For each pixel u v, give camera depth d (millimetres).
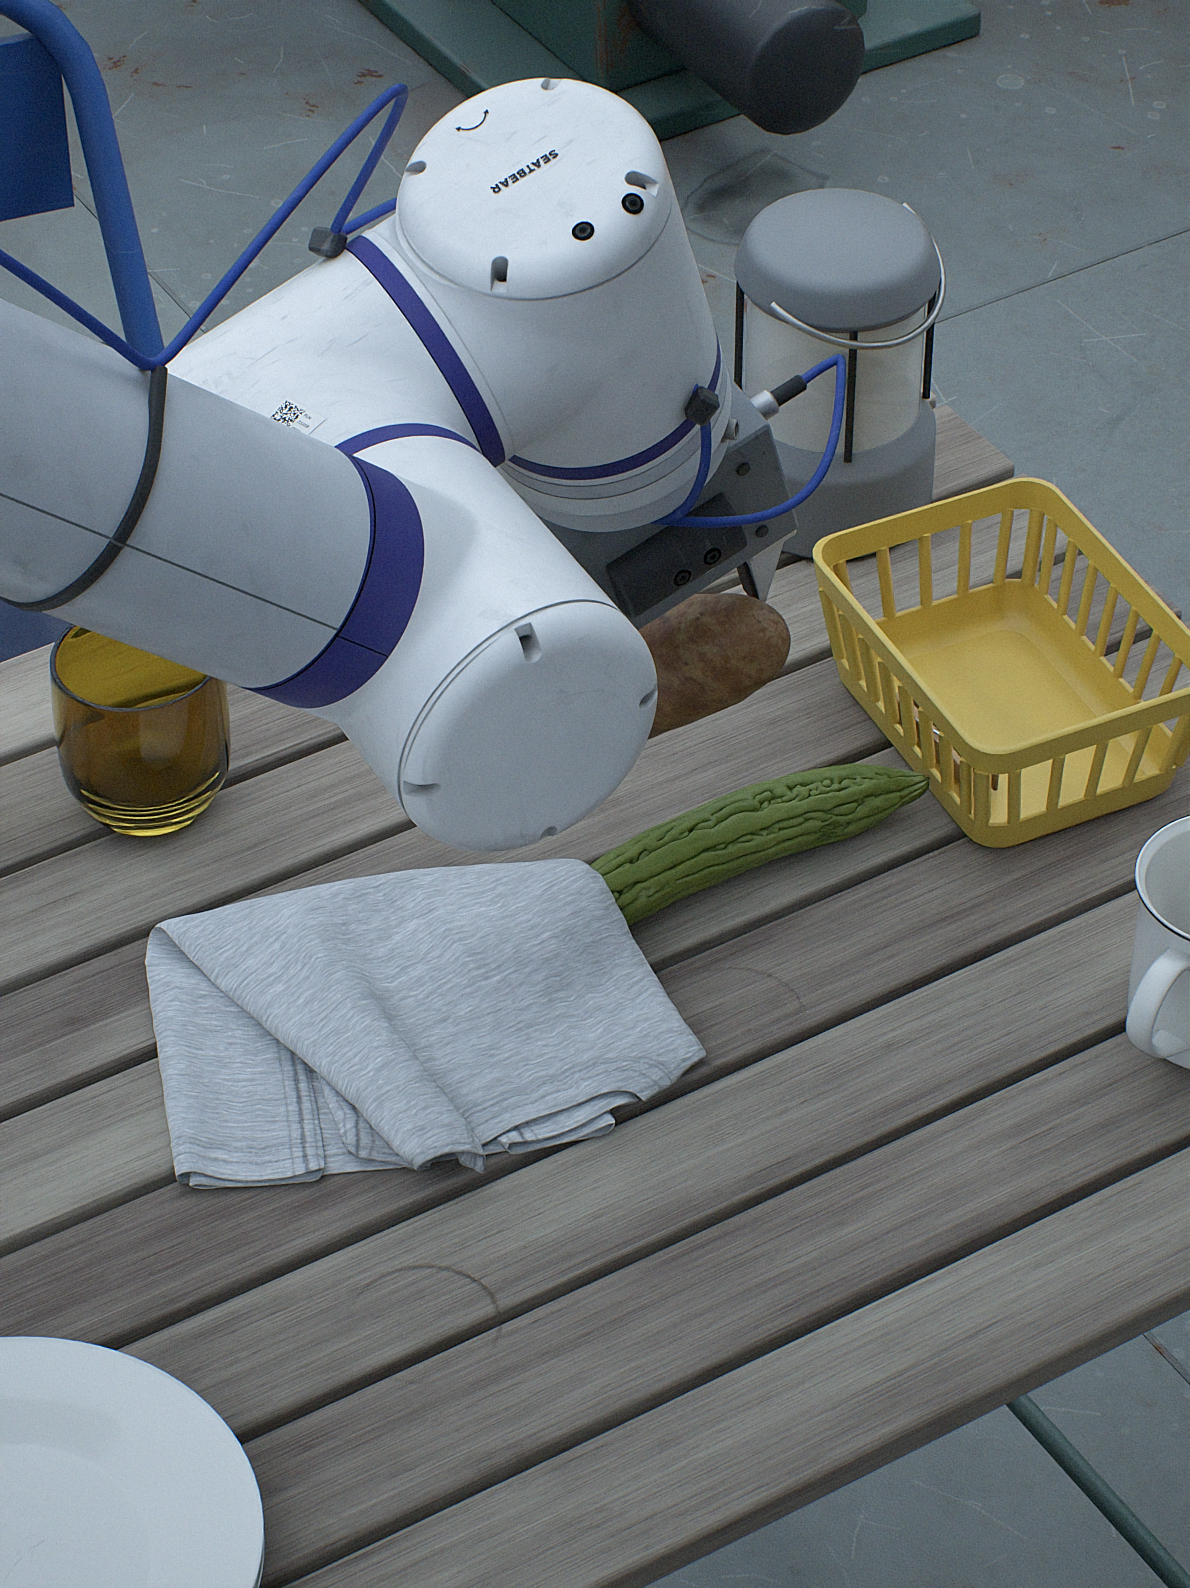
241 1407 1555
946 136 3567
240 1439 1551
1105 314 3357
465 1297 1597
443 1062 1685
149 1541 1490
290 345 1428
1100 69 3654
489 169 1438
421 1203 1640
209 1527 1484
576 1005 1705
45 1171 1650
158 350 2354
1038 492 1875
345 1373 1568
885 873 1782
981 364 3303
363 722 1339
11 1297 1599
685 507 1544
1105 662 1856
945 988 1727
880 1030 1708
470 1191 1653
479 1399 1558
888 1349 1575
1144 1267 1605
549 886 1733
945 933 1753
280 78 3650
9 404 1188
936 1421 1552
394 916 1737
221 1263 1612
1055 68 3655
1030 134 3570
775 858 1776
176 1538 1486
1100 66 3658
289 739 1854
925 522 1863
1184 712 1768
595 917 1720
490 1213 1631
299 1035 1678
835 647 1855
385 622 1307
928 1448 2449
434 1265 1610
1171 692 1874
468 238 1424
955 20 3668
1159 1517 2406
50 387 1201
